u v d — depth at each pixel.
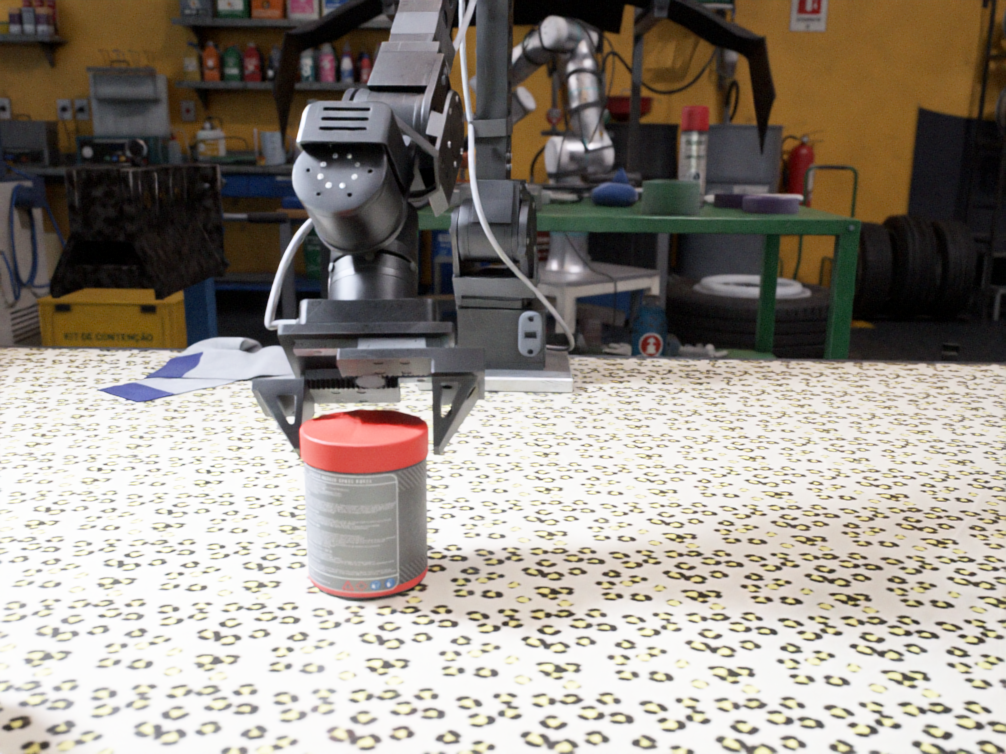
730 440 0.890
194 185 2.171
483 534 0.672
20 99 6.245
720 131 5.562
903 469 0.817
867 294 5.818
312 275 6.156
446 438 0.596
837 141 6.232
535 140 6.258
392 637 0.533
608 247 5.725
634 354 2.025
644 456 0.842
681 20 3.799
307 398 0.613
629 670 0.502
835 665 0.510
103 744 0.436
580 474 0.795
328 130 0.616
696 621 0.555
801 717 0.463
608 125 5.570
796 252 6.402
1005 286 6.114
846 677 0.498
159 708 0.464
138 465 0.803
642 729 0.452
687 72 6.147
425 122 0.652
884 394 1.059
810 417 0.967
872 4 6.037
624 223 1.833
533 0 3.873
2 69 6.204
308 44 3.826
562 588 0.593
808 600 0.582
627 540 0.665
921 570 0.624
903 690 0.487
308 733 0.446
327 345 0.594
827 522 0.701
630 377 1.121
